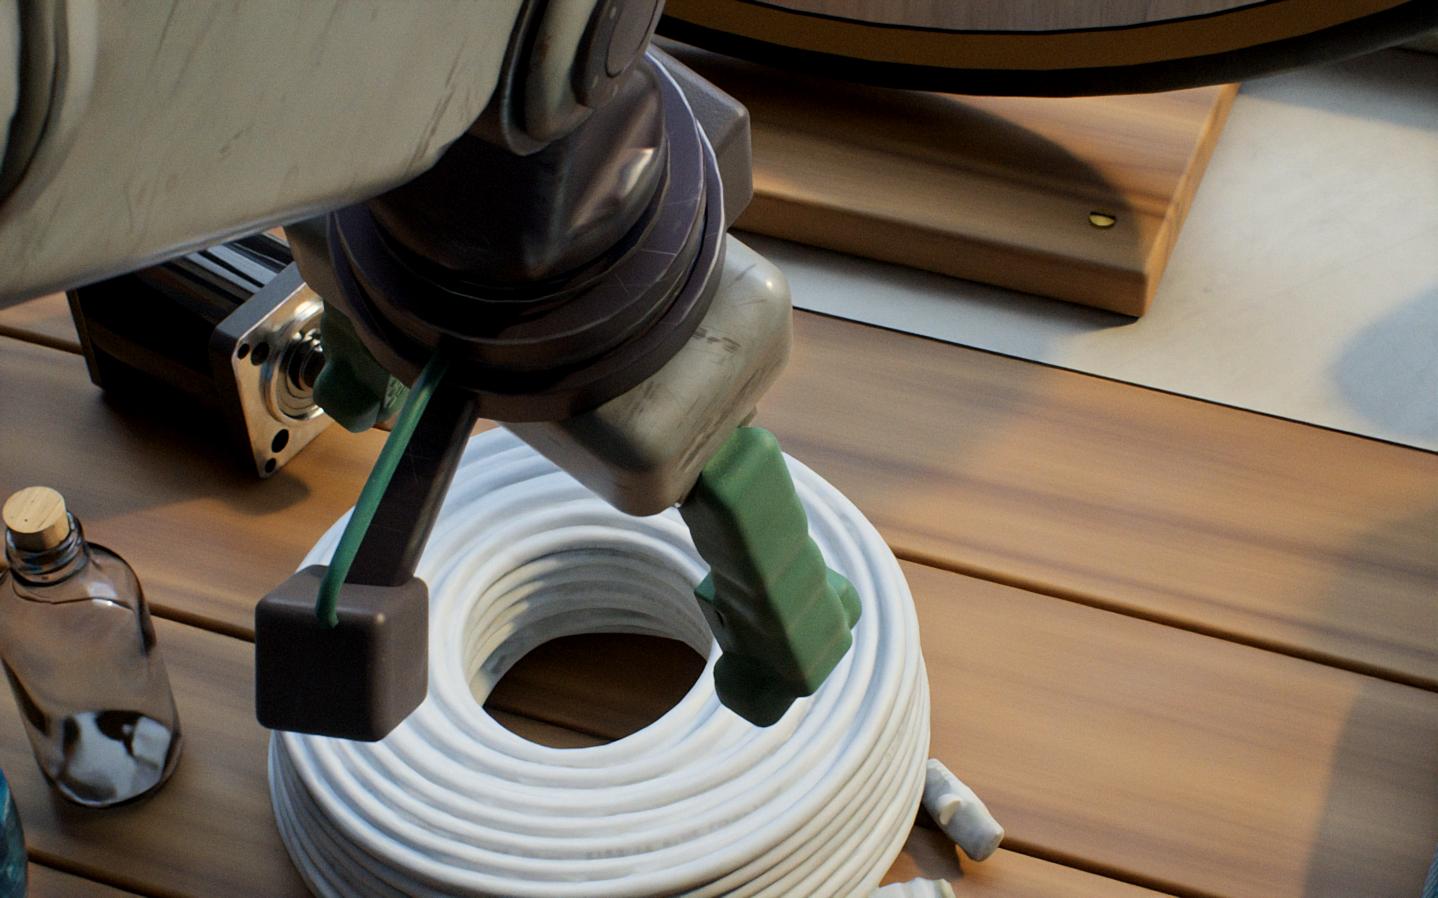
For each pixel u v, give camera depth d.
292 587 0.512
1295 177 0.963
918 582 0.853
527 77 0.428
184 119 0.333
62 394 0.923
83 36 0.295
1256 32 0.884
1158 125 0.953
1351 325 0.916
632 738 0.753
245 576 0.868
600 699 0.830
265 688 0.509
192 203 0.345
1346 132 0.976
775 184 0.943
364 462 0.896
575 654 0.841
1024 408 0.897
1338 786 0.797
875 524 0.869
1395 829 0.786
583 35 0.430
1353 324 0.916
